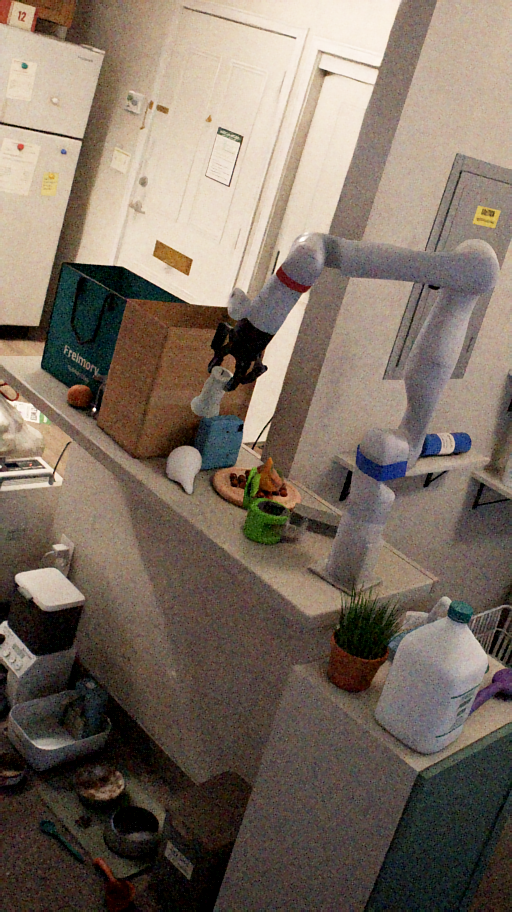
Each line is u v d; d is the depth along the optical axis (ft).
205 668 7.976
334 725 5.716
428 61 7.203
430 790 5.405
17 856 6.979
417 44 7.125
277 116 14.720
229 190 15.452
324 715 5.766
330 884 5.732
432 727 5.438
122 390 7.418
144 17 16.907
